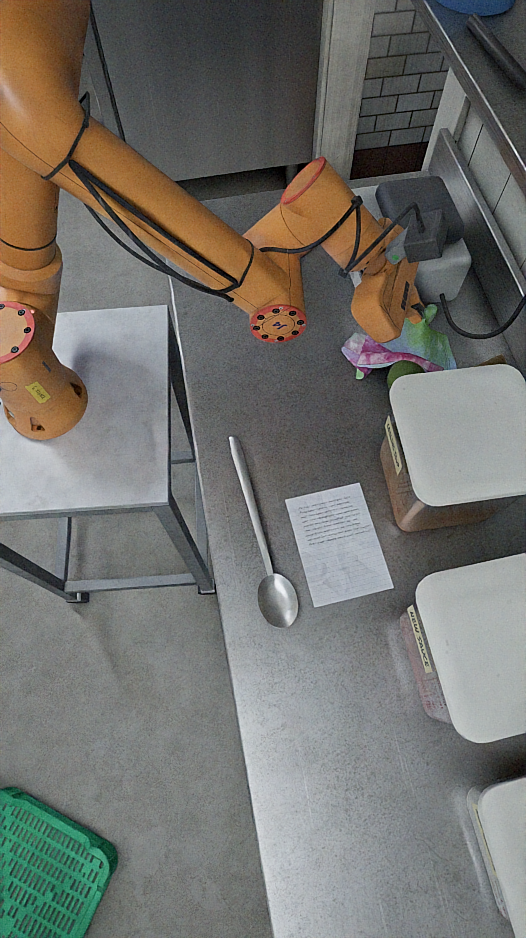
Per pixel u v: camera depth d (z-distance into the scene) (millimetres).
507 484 692
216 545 864
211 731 1573
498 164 983
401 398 743
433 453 713
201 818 1486
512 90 556
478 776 730
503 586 644
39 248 788
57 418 939
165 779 1526
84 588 1536
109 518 1832
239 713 768
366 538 863
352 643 803
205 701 1606
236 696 777
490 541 859
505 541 858
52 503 921
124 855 1452
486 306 1038
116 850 1457
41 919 1383
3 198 704
